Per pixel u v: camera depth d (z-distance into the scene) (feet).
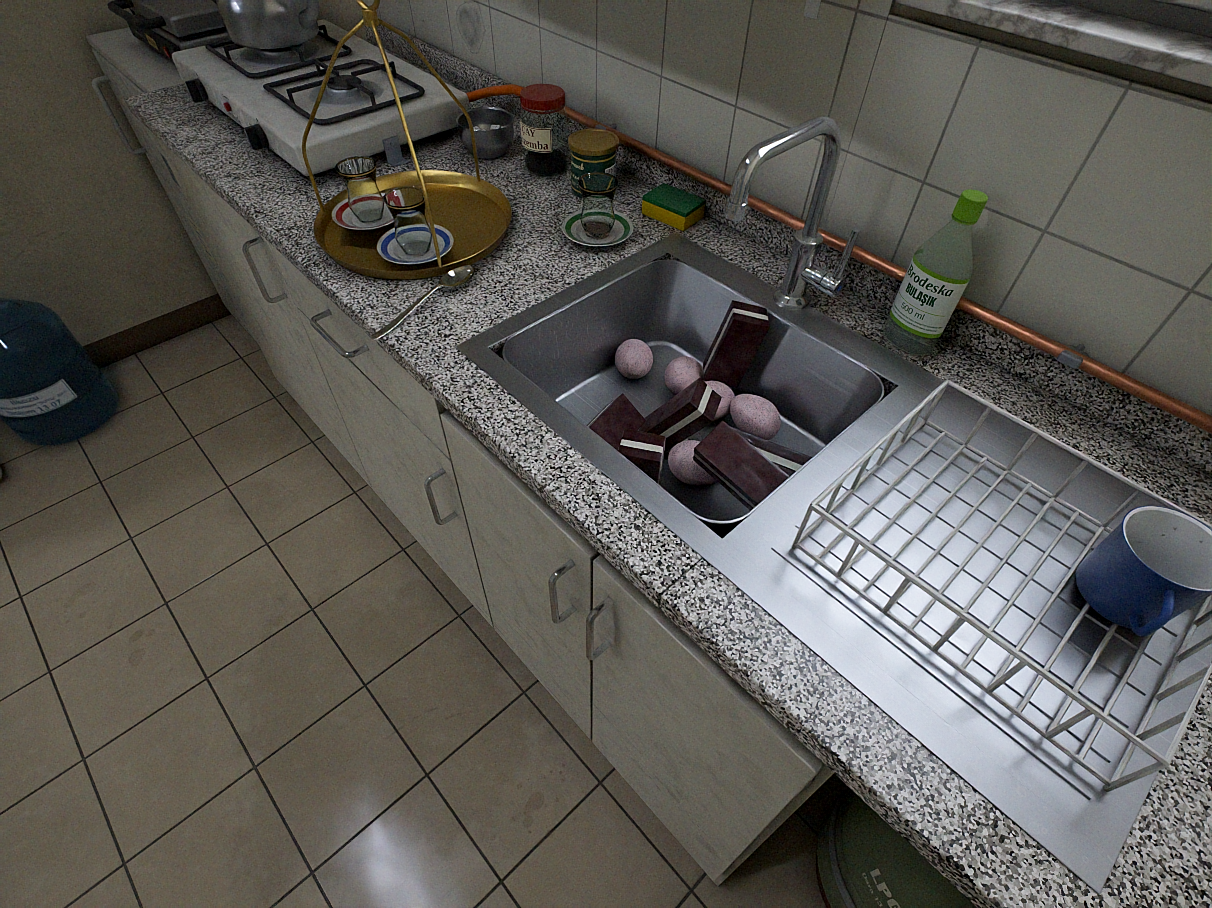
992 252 2.569
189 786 4.264
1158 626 1.747
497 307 2.950
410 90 3.948
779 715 1.839
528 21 3.819
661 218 3.440
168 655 4.837
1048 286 2.482
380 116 3.699
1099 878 1.544
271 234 3.316
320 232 3.267
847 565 1.977
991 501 2.272
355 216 3.389
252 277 4.590
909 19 2.370
